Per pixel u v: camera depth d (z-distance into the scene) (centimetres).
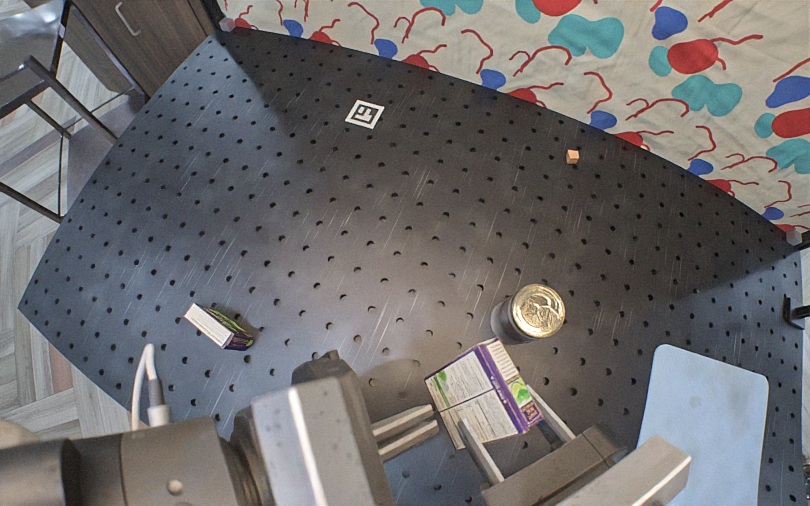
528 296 42.3
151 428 13.1
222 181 60.9
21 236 145.6
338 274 54.7
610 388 48.1
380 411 47.8
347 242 56.5
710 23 34.4
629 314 51.8
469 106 65.9
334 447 10.9
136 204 59.8
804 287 130.4
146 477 10.3
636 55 46.5
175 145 64.2
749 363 47.9
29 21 78.5
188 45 103.5
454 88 67.6
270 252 56.1
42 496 6.6
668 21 38.3
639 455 13.4
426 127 64.2
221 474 11.7
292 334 51.6
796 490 39.8
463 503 43.4
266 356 50.5
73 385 120.6
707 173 58.9
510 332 44.5
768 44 32.0
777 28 30.3
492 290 53.5
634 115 57.2
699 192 59.6
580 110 62.5
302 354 50.6
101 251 56.6
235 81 69.7
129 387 48.6
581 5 43.8
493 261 55.1
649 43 43.4
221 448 12.6
